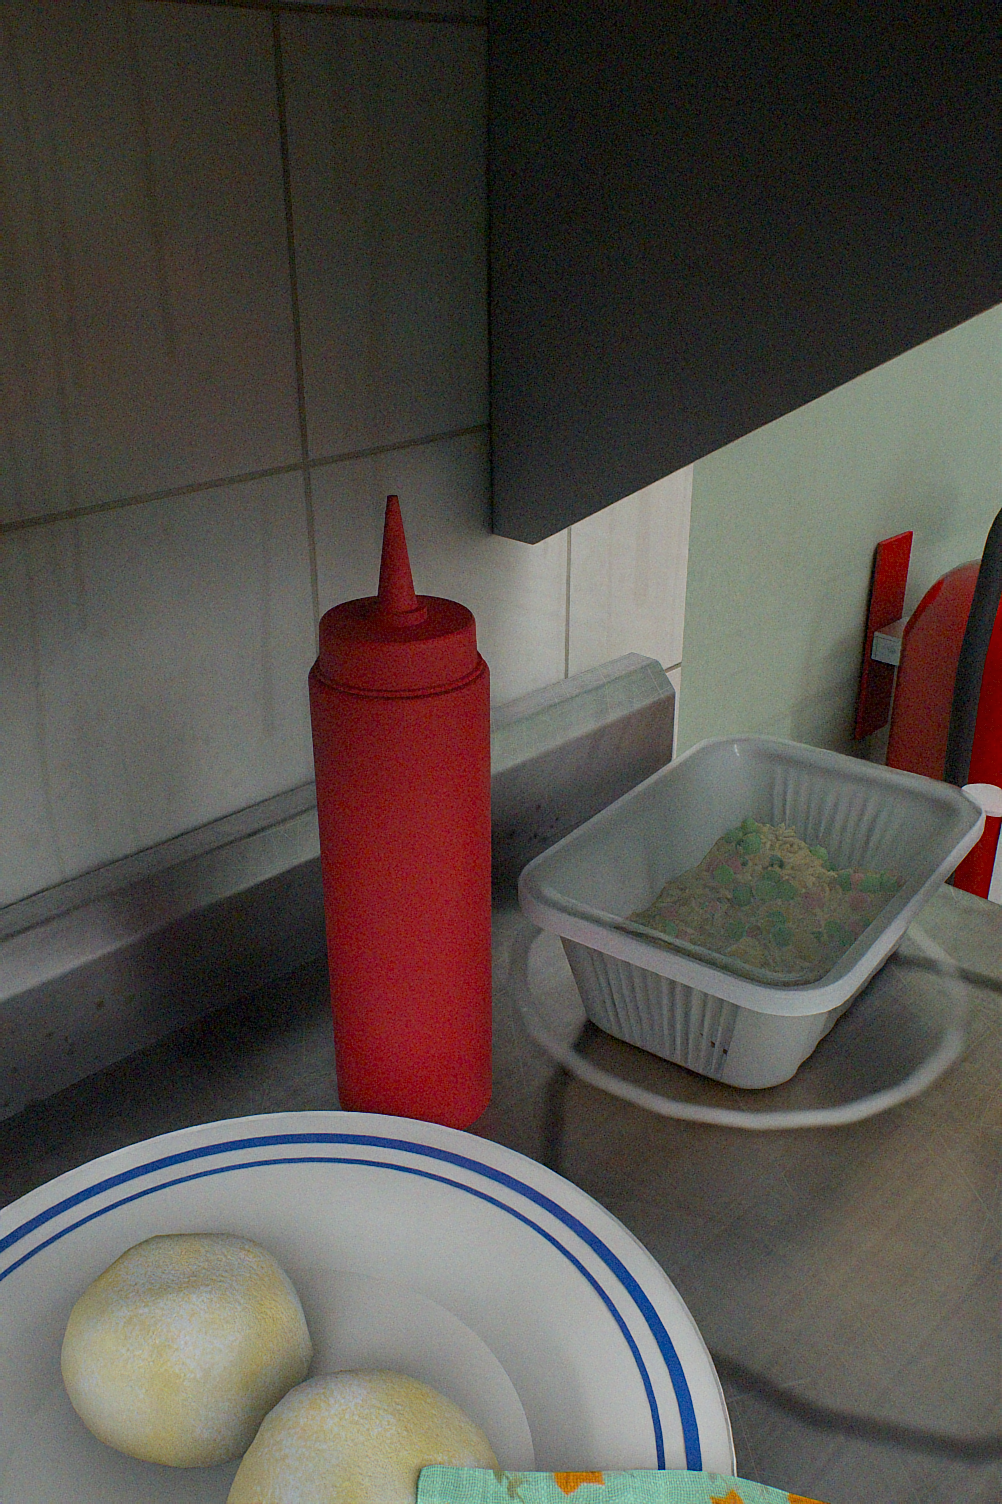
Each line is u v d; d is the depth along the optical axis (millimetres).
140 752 480
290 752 533
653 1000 445
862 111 402
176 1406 303
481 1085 429
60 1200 375
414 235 500
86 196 404
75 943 439
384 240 490
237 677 502
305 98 449
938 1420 333
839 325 429
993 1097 444
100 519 440
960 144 384
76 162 399
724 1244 386
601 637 661
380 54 465
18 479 415
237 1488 283
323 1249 374
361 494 519
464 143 504
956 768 763
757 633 769
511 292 524
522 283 518
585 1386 325
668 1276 375
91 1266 360
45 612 436
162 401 444
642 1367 326
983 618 732
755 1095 446
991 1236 388
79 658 450
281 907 497
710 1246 385
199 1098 445
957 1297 368
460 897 391
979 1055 464
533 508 552
